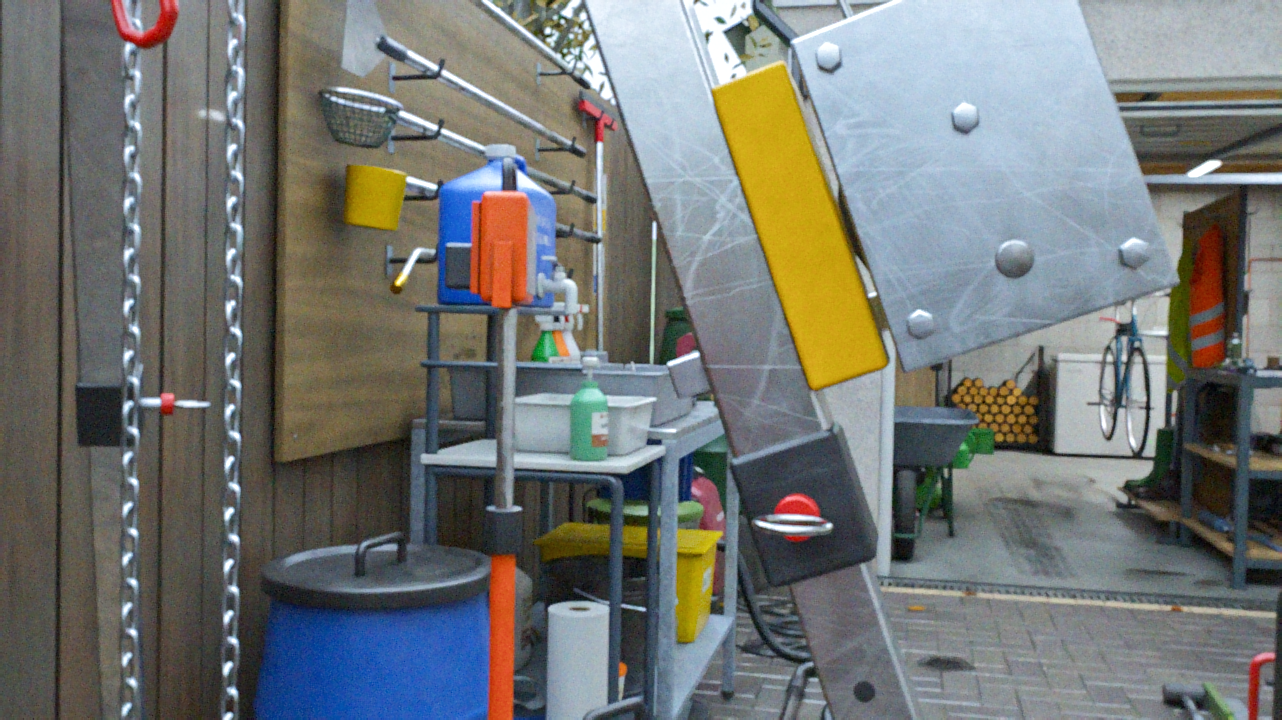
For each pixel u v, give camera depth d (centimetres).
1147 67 452.6
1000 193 55.0
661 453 228.2
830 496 59.3
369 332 229.5
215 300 182.9
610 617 201.7
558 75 327.0
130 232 83.0
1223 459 495.1
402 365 245.0
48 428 147.9
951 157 55.5
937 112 55.6
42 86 145.3
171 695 174.4
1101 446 964.0
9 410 141.4
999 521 631.8
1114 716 311.9
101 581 124.6
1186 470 564.4
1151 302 1010.6
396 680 172.4
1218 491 589.9
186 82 174.0
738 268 60.4
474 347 285.5
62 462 150.6
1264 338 991.8
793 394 59.9
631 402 231.7
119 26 77.7
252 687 196.3
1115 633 398.8
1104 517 653.6
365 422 228.9
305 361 205.4
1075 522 633.9
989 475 836.6
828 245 57.5
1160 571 505.1
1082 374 966.0
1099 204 54.1
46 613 148.4
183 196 174.0
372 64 212.4
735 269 60.4
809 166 57.6
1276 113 430.3
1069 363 968.0
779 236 58.0
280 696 174.9
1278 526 537.4
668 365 73.1
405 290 245.5
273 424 200.6
